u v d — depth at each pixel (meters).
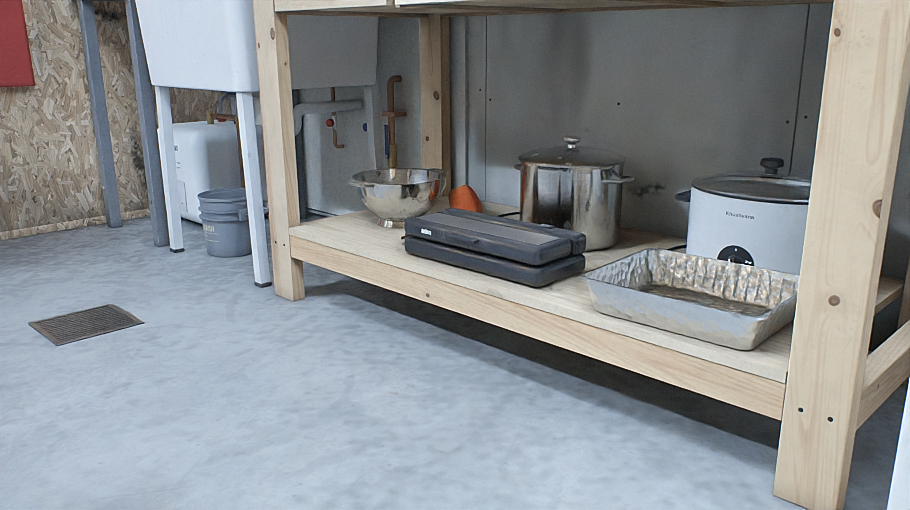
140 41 2.357
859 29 0.927
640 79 1.827
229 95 2.938
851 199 0.972
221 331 1.791
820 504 1.083
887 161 0.934
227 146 2.720
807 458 1.083
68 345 1.715
